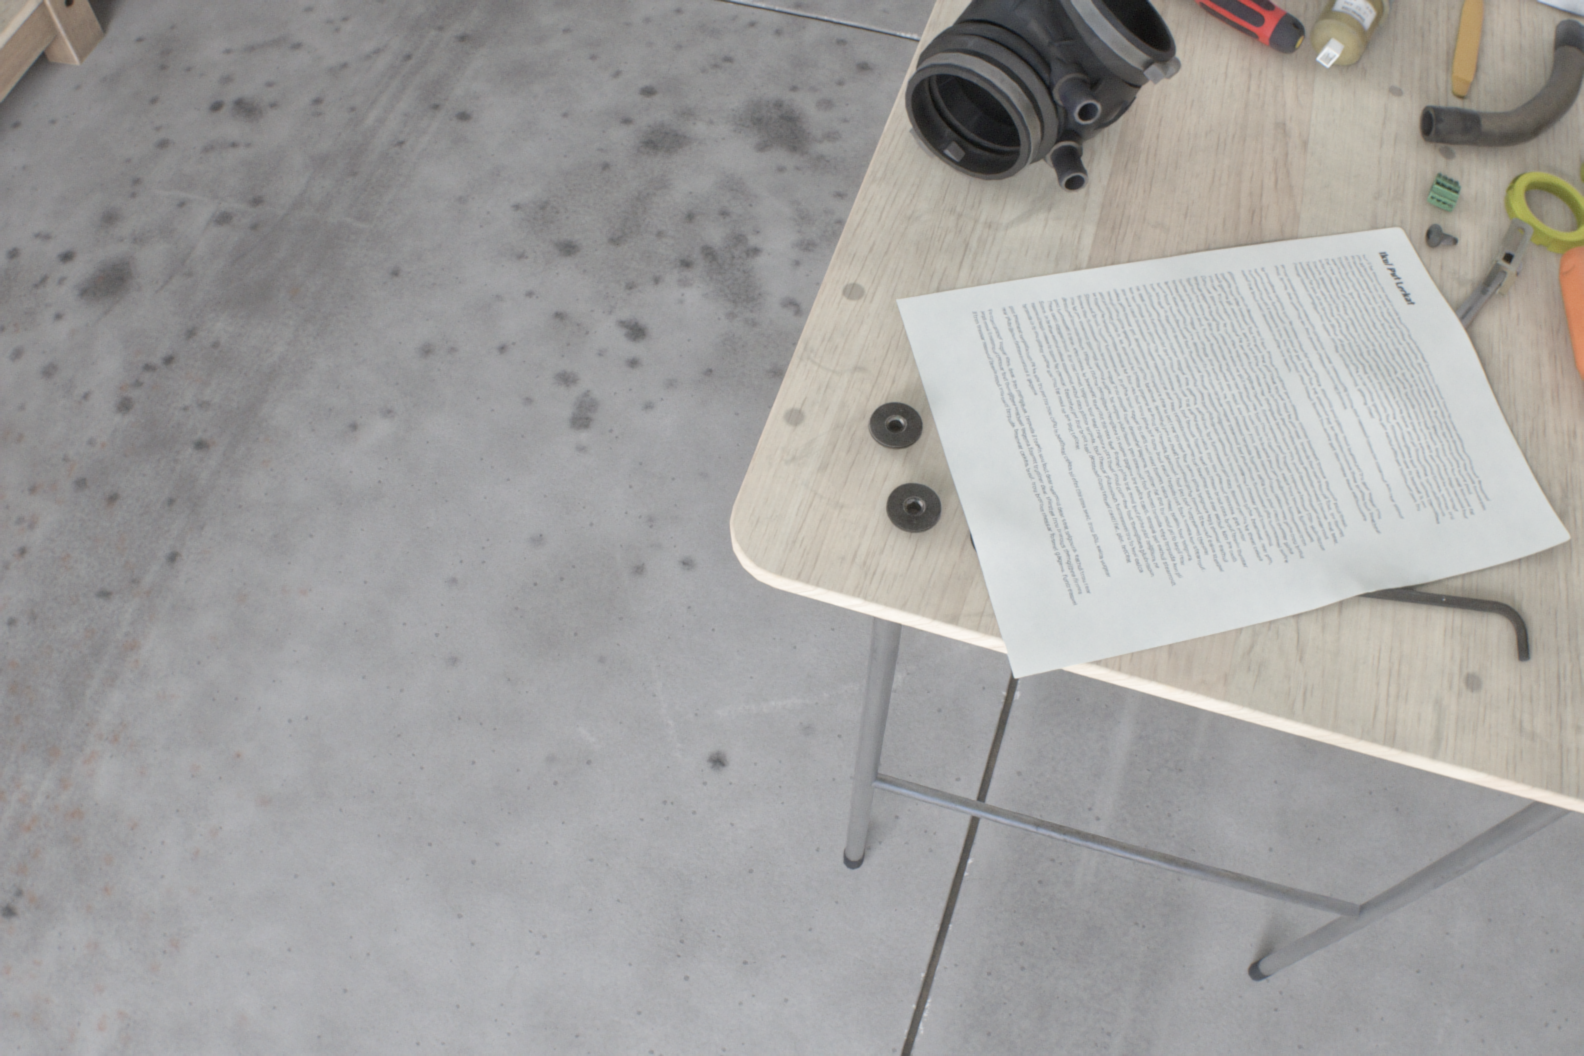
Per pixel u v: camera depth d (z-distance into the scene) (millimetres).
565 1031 1163
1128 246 688
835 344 658
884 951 1199
